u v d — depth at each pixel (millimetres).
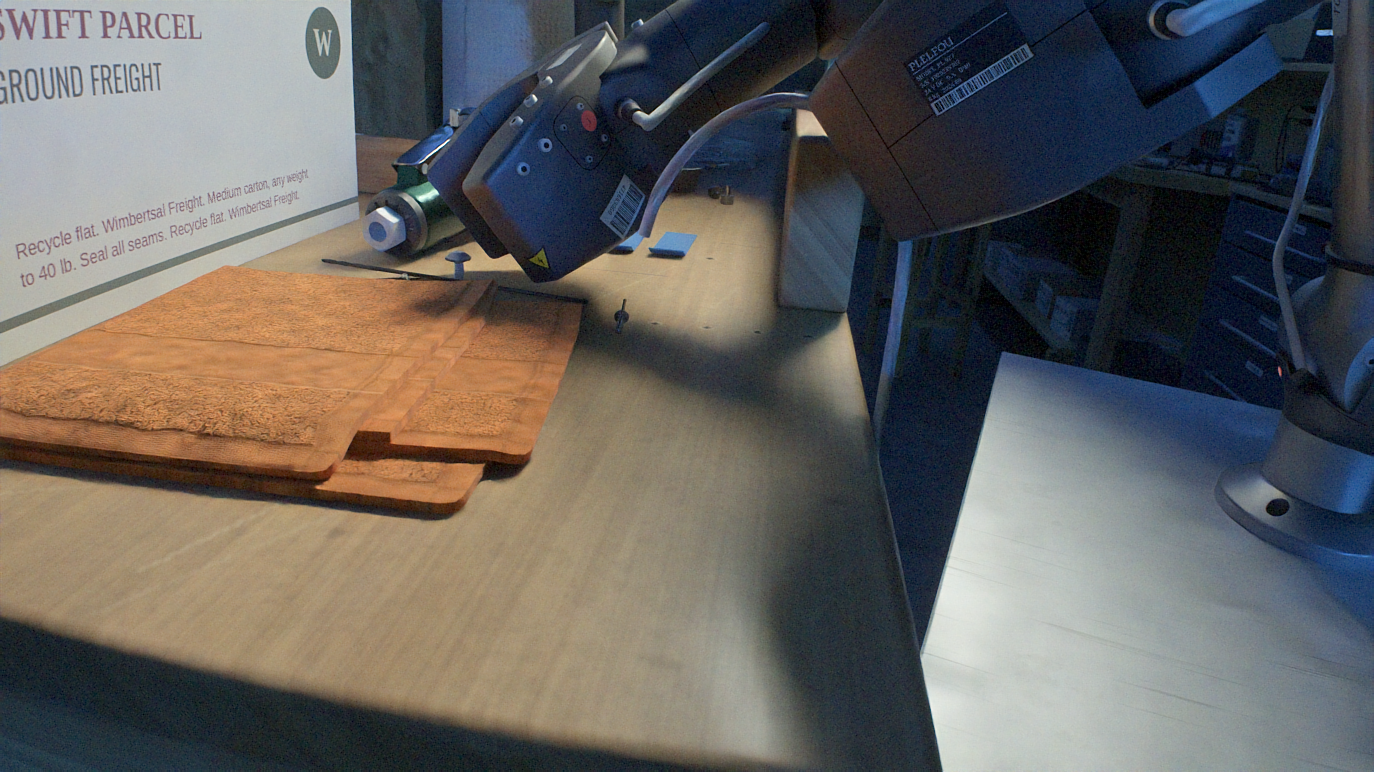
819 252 416
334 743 152
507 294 415
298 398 244
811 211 409
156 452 217
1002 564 368
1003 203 242
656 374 324
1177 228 2970
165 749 207
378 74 860
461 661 163
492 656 165
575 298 409
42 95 281
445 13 800
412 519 211
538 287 432
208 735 157
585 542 208
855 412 303
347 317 319
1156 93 215
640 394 303
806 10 395
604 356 339
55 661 157
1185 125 210
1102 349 2077
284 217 469
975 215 248
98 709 160
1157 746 263
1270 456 424
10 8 258
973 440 2468
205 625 164
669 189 418
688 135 427
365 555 194
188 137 373
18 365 249
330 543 198
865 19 399
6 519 190
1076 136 224
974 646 312
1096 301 2696
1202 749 262
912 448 2381
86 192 312
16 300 282
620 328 367
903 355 2920
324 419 232
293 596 177
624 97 387
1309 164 423
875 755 148
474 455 237
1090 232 3859
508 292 418
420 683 156
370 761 152
